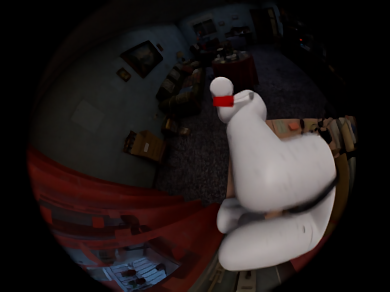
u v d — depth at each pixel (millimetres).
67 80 395
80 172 696
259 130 106
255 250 54
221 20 2075
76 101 620
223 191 1248
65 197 202
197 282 135
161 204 997
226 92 246
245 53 1196
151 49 1663
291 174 53
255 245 59
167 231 344
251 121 127
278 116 1231
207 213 733
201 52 2764
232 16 1701
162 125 2006
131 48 1162
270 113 1328
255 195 68
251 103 166
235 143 126
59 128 444
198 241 384
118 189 853
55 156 387
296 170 51
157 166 1988
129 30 940
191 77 2266
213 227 589
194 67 2458
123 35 897
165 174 1863
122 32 828
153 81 1893
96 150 945
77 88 583
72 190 276
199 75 2132
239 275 131
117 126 1254
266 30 1604
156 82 1980
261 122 122
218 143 1609
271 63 1719
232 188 599
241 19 1709
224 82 235
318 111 755
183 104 1829
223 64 1365
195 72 2324
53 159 355
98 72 805
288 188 52
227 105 261
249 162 86
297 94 1101
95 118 921
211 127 1815
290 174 53
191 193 1455
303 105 985
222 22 2171
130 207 641
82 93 675
